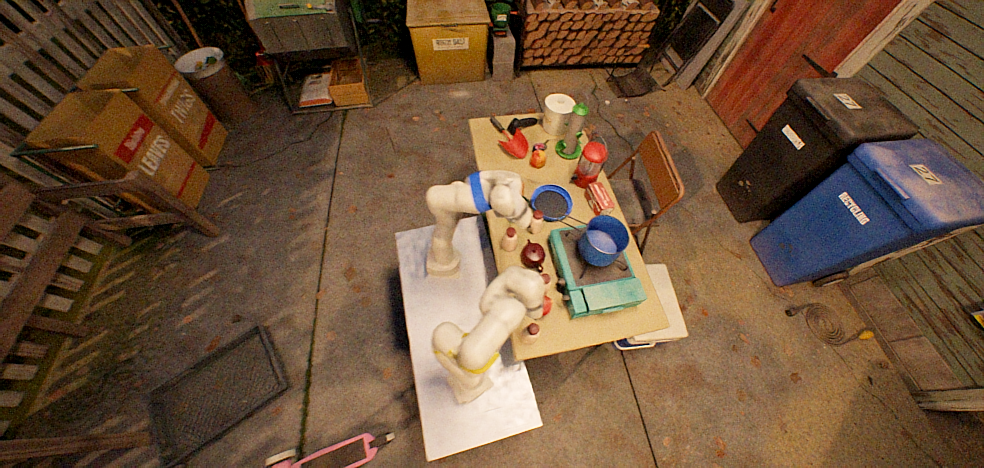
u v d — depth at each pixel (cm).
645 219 167.5
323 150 243.8
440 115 269.2
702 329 183.0
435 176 234.4
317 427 148.9
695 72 290.2
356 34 237.6
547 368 169.0
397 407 155.8
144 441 136.7
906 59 155.4
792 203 205.2
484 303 79.9
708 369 171.0
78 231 163.9
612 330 110.1
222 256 193.4
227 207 212.7
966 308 143.4
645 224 154.9
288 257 195.4
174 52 254.1
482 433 108.7
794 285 200.4
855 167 141.2
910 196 122.3
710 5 264.7
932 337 157.0
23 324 137.0
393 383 161.6
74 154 150.2
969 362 143.8
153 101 182.3
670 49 317.5
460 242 148.2
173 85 198.1
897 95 161.4
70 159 152.3
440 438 107.2
